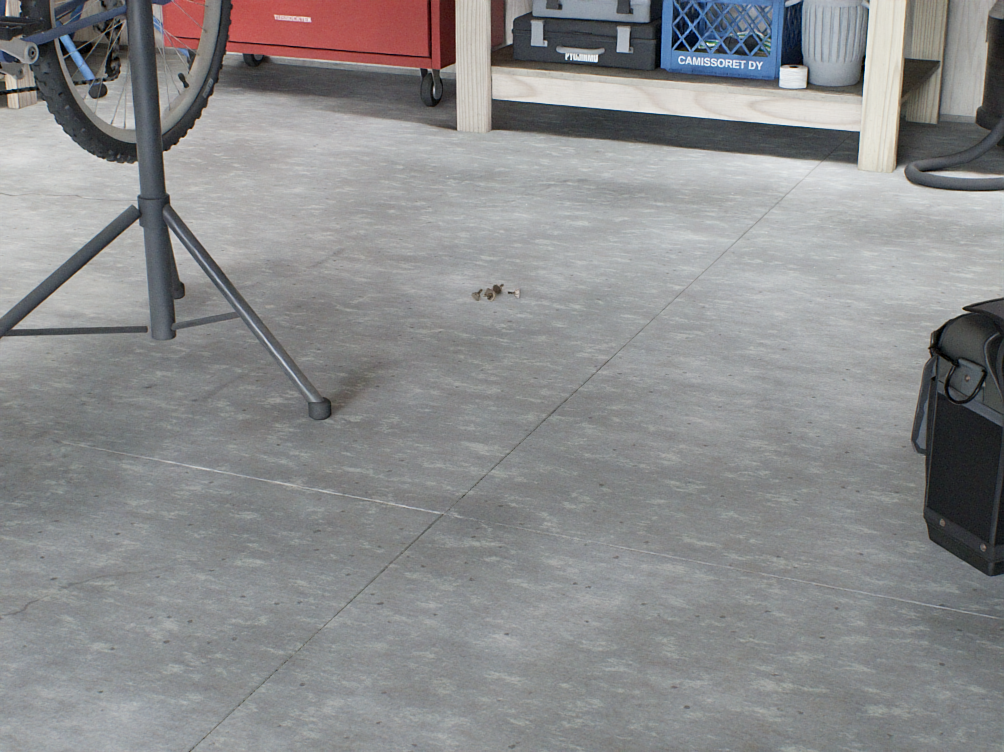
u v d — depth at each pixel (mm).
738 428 2871
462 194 4243
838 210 4101
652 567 2410
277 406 2966
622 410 2945
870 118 4397
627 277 3627
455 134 4834
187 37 5354
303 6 5113
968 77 4908
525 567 2411
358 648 2205
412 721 2047
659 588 2353
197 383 3067
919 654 2188
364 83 5487
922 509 2581
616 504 2600
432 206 4143
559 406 2966
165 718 2054
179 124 3552
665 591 2345
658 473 2704
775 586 2357
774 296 3508
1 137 4815
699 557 2438
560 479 2684
